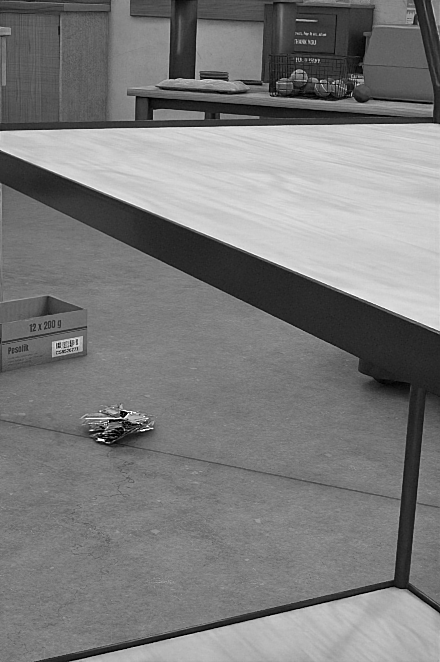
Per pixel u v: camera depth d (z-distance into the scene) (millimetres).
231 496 2379
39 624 1866
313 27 6265
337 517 2300
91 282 4088
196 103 4668
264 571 2071
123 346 3362
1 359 3086
